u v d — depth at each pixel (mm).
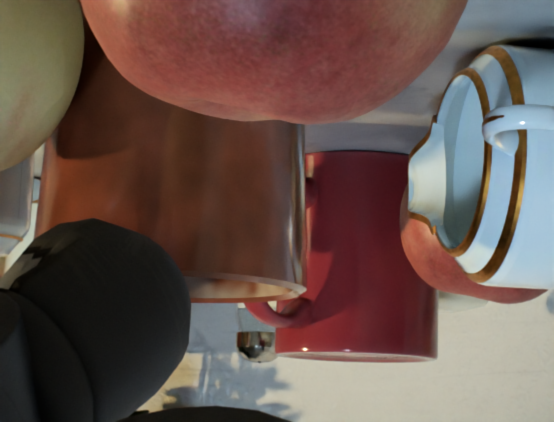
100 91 393
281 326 655
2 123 350
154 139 385
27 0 351
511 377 897
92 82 396
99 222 132
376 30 258
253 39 253
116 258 126
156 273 128
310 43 254
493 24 466
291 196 403
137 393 125
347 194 670
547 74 459
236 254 383
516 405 891
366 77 264
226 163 387
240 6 250
